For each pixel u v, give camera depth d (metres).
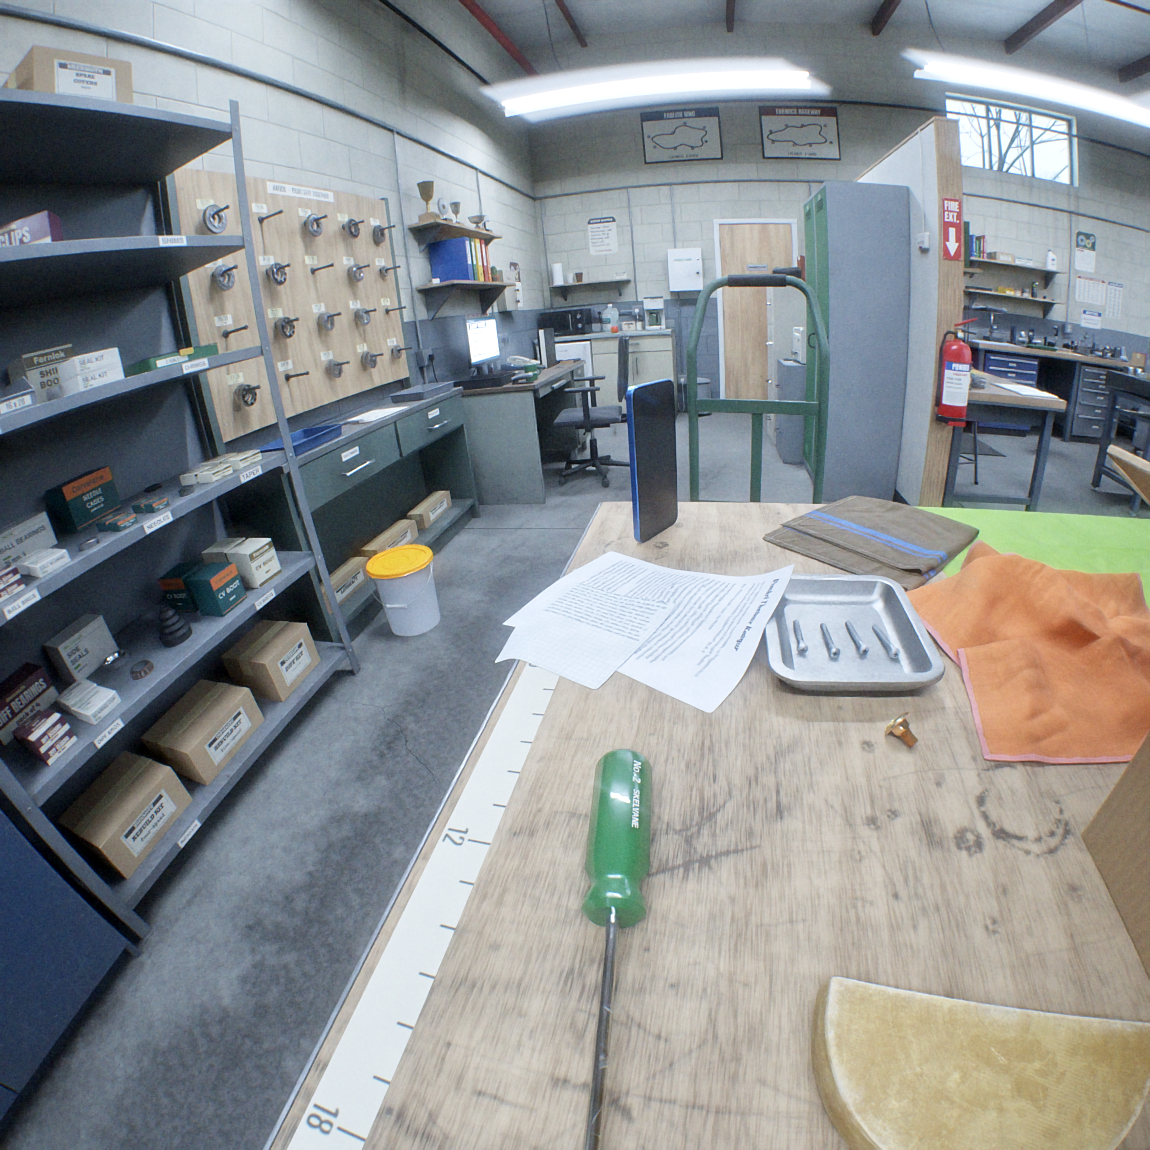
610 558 0.537
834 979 0.150
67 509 1.034
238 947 0.919
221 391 1.633
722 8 3.401
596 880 0.210
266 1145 0.113
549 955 0.197
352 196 2.174
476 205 3.660
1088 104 2.309
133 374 1.068
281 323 1.818
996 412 2.317
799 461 3.715
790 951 0.185
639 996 0.177
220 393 1.629
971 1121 0.089
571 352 5.050
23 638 0.982
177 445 1.504
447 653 1.984
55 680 1.068
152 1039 0.672
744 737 0.305
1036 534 0.498
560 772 0.296
